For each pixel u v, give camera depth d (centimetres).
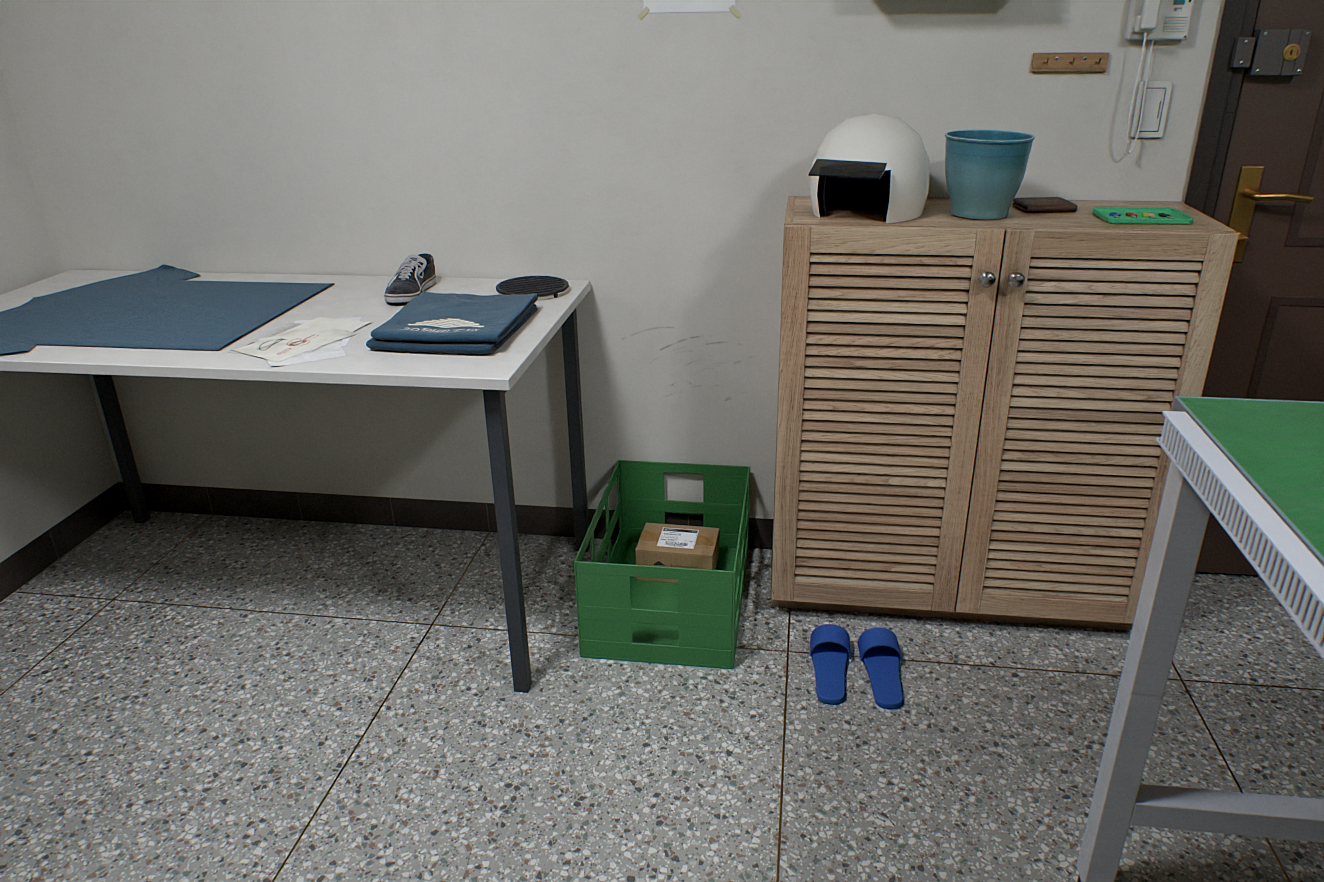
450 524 282.8
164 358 193.1
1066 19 204.9
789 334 207.1
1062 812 180.6
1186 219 192.5
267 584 257.6
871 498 221.4
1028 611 227.3
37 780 191.8
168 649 231.5
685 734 201.9
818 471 221.0
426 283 237.0
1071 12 204.2
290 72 233.6
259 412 276.0
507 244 244.1
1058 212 205.9
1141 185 216.6
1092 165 216.4
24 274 254.3
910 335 204.6
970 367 204.4
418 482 278.2
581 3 217.6
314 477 282.7
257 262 256.2
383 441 274.1
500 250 245.0
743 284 239.6
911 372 207.6
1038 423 208.0
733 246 236.0
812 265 201.0
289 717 208.5
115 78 240.5
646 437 261.4
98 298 234.2
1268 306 223.6
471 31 223.5
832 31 212.5
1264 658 221.9
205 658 228.1
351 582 258.0
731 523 266.7
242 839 177.5
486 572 261.6
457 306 210.7
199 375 188.5
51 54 240.2
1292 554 93.2
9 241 248.9
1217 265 188.4
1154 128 210.6
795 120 221.6
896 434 214.4
